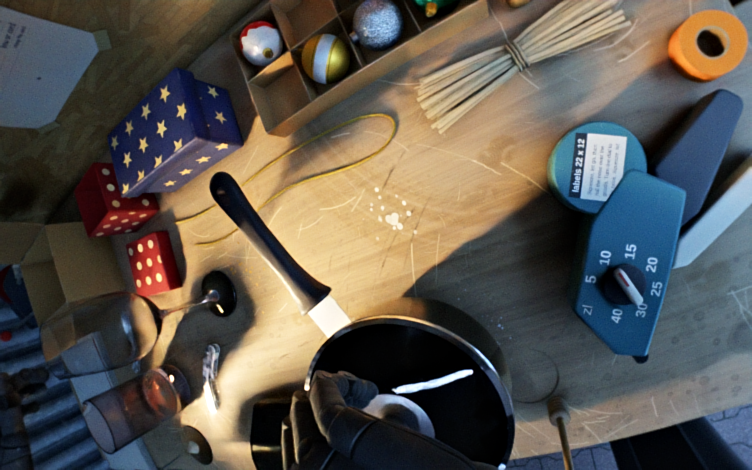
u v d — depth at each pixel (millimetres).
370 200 365
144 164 383
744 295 234
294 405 151
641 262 237
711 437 474
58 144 468
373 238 369
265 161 412
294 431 136
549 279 305
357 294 386
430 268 349
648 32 240
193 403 540
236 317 467
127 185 402
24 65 302
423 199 342
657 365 272
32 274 574
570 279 290
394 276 366
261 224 291
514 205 309
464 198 326
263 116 372
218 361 496
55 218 672
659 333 269
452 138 323
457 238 334
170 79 349
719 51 210
